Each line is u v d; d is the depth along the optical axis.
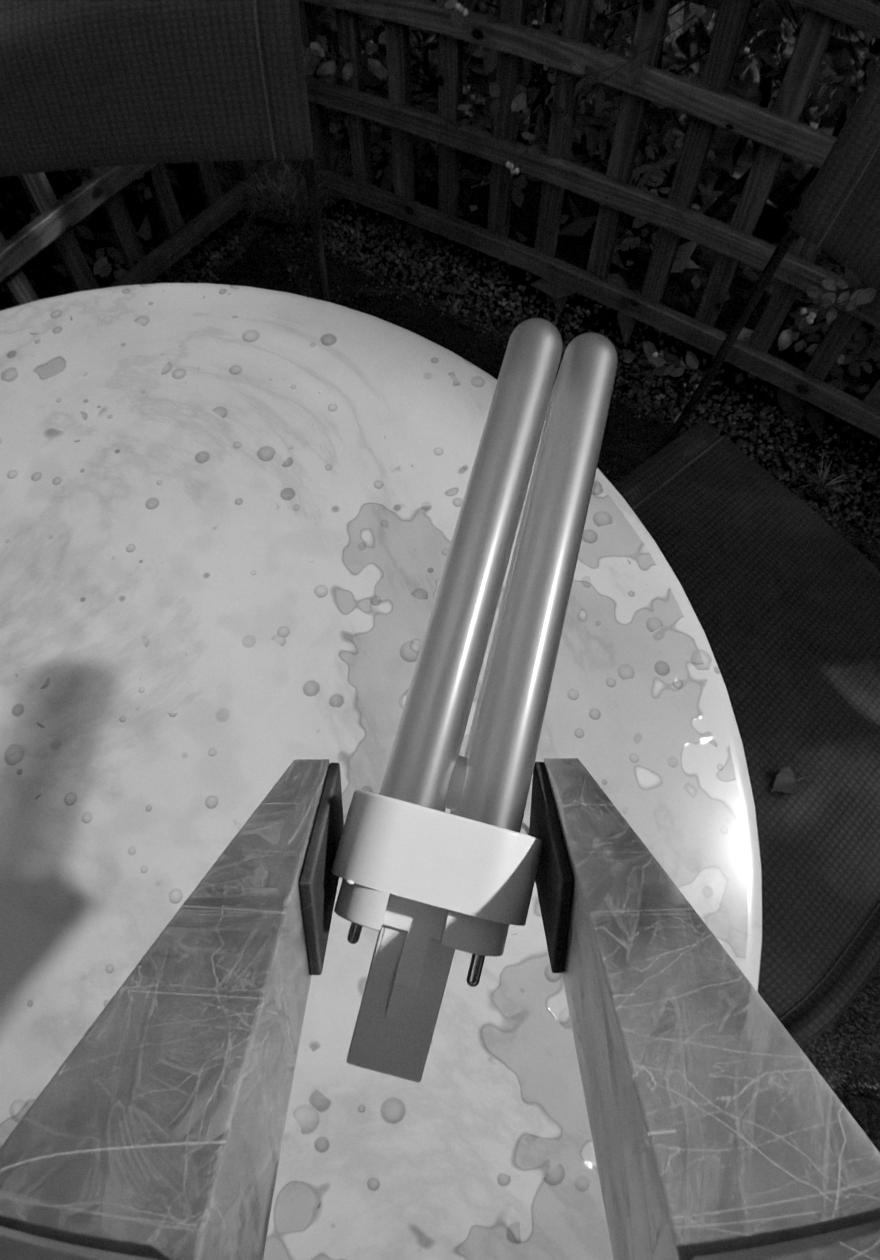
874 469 1.314
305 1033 0.247
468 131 1.162
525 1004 0.255
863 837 0.523
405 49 1.111
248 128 0.490
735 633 0.587
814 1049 0.892
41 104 0.455
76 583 0.316
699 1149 0.059
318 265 0.598
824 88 1.155
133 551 0.324
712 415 1.336
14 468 0.340
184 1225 0.051
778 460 1.303
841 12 0.706
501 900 0.104
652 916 0.089
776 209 1.632
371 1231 0.221
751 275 1.429
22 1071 0.234
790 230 0.511
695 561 0.614
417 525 0.337
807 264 1.029
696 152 0.996
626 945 0.085
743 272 1.519
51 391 0.362
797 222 0.502
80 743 0.286
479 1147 0.234
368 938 0.262
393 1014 0.106
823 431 1.345
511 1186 0.229
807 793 0.533
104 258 1.367
